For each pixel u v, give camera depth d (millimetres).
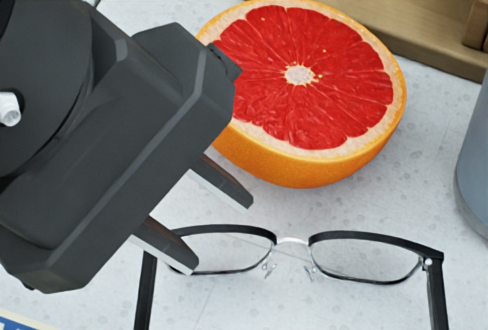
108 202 572
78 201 567
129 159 569
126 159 569
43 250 577
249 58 738
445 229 758
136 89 553
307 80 737
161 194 585
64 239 573
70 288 591
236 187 629
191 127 574
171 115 569
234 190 628
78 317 716
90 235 576
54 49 510
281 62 740
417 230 757
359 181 771
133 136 564
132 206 580
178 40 586
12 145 513
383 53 760
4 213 550
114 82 546
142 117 562
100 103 545
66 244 573
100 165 563
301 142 711
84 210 571
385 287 737
